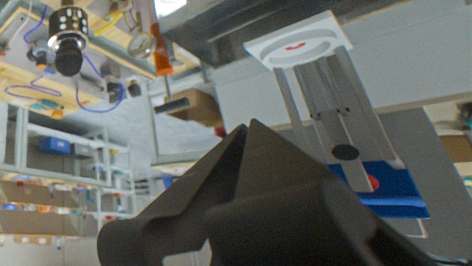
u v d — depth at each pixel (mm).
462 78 719
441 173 718
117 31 724
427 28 785
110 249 76
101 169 4007
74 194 3629
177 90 2029
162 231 69
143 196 8005
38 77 962
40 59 718
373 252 58
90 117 3467
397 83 808
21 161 2849
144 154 5179
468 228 670
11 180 3377
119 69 839
